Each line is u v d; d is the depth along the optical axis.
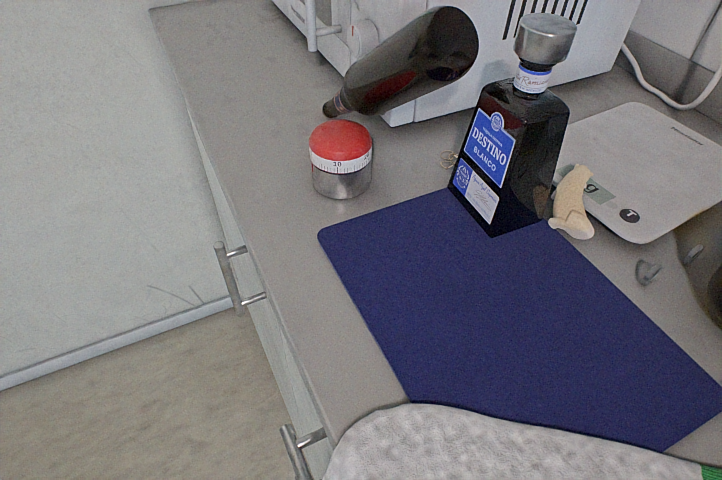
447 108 0.540
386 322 0.359
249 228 0.431
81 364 1.300
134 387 1.256
